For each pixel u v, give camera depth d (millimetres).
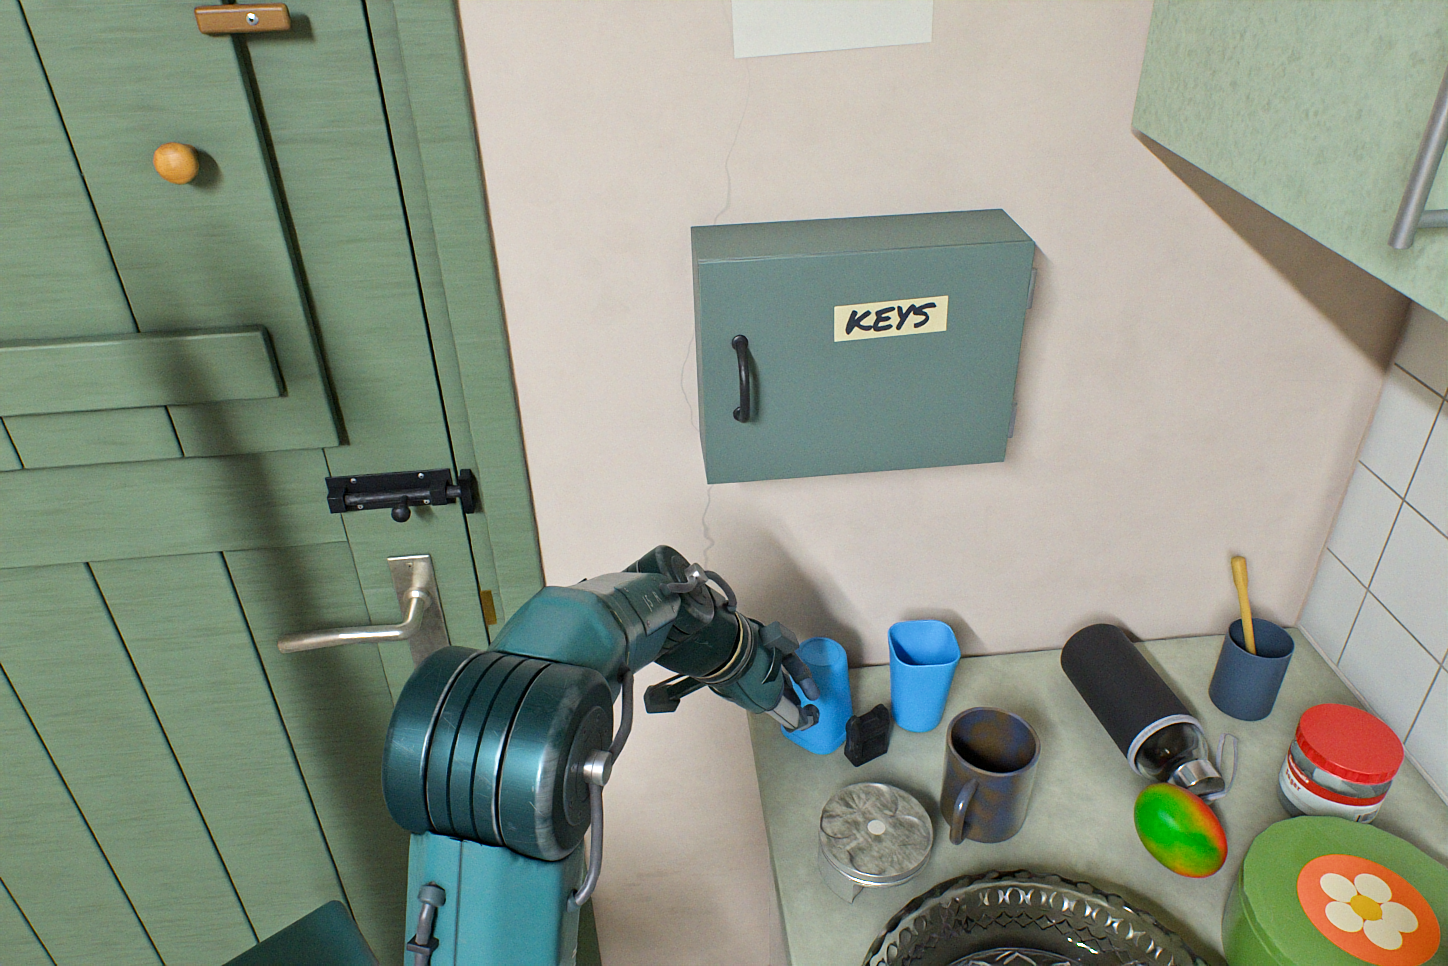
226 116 751
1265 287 936
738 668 769
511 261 848
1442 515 930
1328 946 756
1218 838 857
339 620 1045
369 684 1094
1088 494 1042
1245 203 890
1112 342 950
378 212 819
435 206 806
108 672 1049
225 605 1020
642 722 1148
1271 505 1075
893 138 827
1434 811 942
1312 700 1059
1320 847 826
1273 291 939
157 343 820
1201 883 886
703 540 1022
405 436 929
